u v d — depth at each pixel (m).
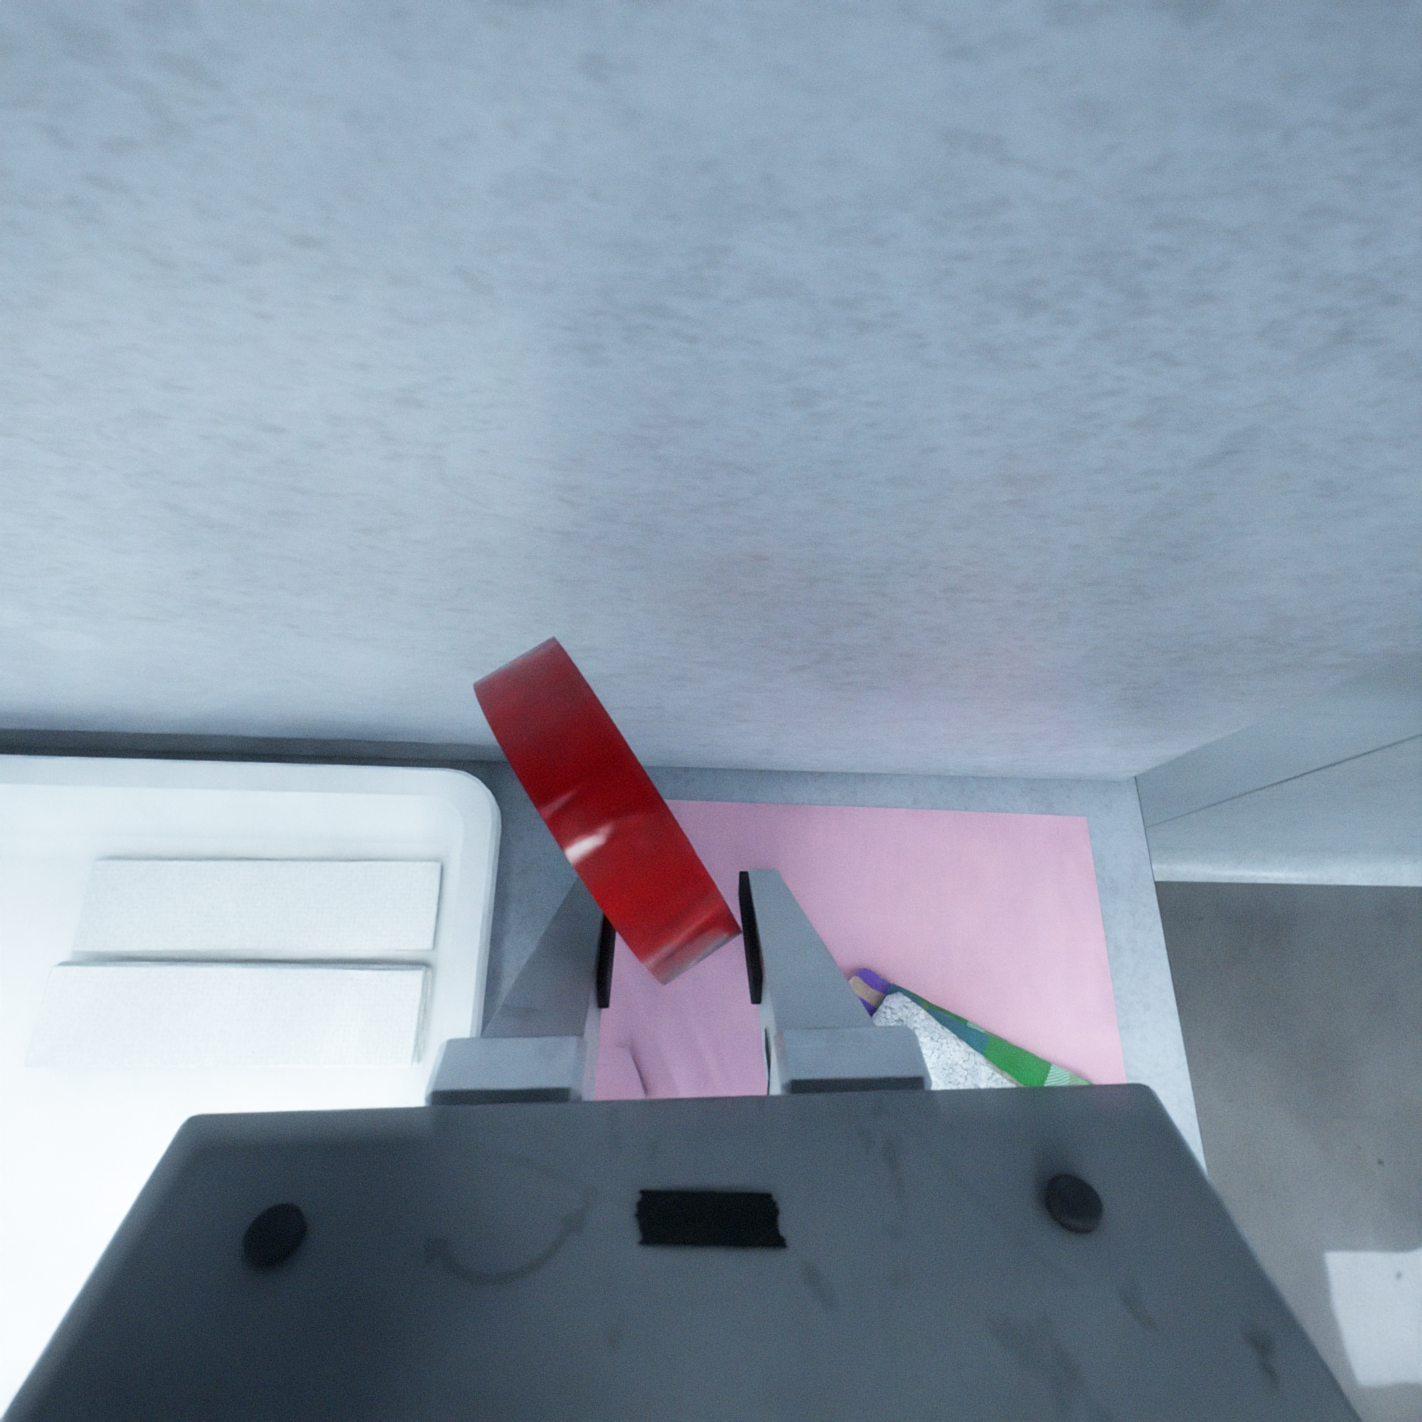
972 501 0.195
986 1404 0.073
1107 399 0.161
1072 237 0.127
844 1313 0.080
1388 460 0.179
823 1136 0.097
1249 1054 1.133
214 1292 0.081
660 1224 0.087
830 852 0.412
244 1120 0.098
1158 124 0.111
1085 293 0.137
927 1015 0.355
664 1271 0.083
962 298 0.138
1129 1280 0.083
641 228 0.126
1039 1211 0.089
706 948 0.150
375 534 0.211
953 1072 0.347
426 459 0.181
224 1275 0.082
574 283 0.136
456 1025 0.324
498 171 0.118
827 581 0.232
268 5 0.098
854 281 0.135
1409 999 1.181
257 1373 0.075
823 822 0.418
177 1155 0.094
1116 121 0.110
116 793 0.346
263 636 0.271
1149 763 0.407
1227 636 0.265
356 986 0.350
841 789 0.426
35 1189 0.329
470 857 0.347
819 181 0.119
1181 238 0.127
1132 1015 0.398
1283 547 0.213
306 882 0.372
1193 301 0.139
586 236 0.128
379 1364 0.075
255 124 0.112
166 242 0.129
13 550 0.220
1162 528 0.205
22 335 0.148
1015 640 0.270
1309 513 0.198
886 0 0.097
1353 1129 1.111
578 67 0.105
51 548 0.218
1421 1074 1.145
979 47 0.102
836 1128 0.098
